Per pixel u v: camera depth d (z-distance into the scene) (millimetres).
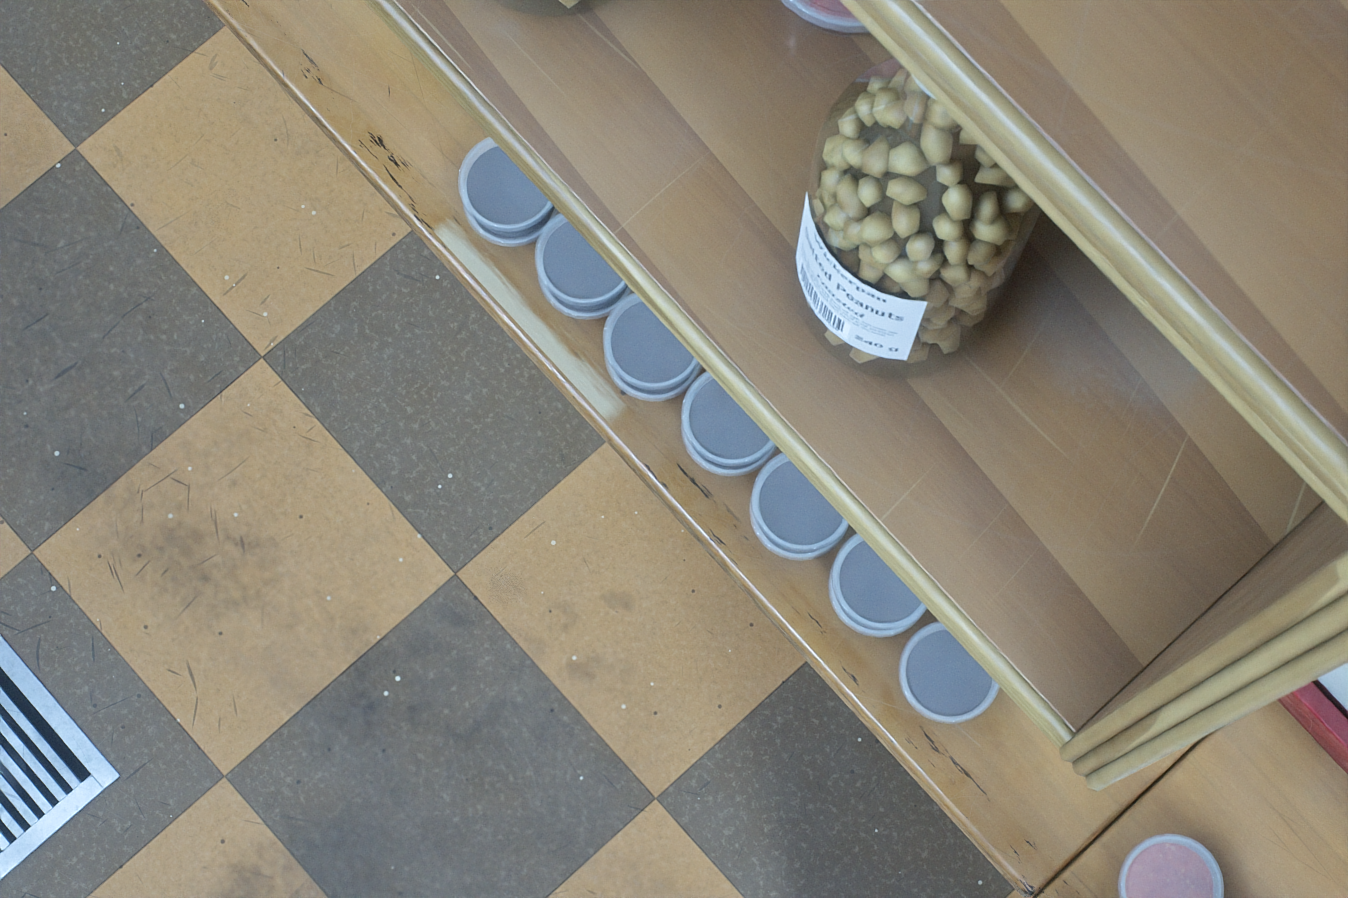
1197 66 468
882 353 809
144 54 2729
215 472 2632
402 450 2638
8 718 2700
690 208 858
